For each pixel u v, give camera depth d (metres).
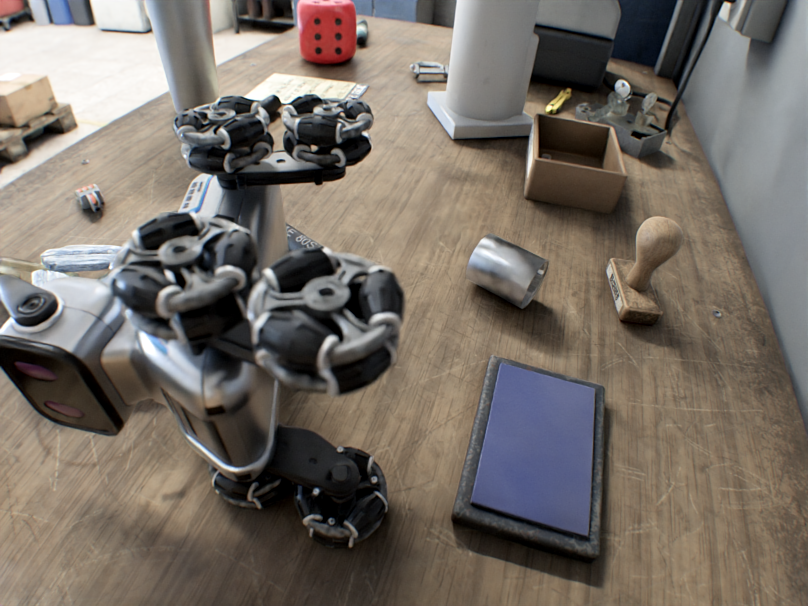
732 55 0.591
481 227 0.427
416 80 0.700
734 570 0.220
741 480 0.258
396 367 0.304
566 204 0.461
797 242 0.369
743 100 0.533
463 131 0.548
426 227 0.421
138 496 0.229
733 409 0.296
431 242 0.405
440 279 0.370
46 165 0.462
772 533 0.234
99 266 0.313
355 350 0.120
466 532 0.231
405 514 0.236
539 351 0.322
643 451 0.270
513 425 0.262
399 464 0.255
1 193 0.420
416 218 0.430
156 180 0.449
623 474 0.259
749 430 0.284
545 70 0.713
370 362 0.128
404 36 0.882
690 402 0.298
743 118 0.525
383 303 0.129
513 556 0.223
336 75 0.694
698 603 0.208
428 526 0.232
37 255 0.358
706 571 0.220
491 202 0.459
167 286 0.128
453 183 0.481
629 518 0.240
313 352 0.117
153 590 0.198
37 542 0.205
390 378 0.297
